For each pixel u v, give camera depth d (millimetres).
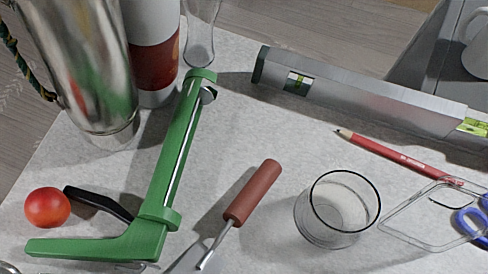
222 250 544
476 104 666
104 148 559
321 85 581
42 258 544
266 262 538
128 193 574
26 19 354
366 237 548
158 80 555
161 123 611
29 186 579
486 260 536
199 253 538
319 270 534
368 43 1779
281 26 1818
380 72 1729
